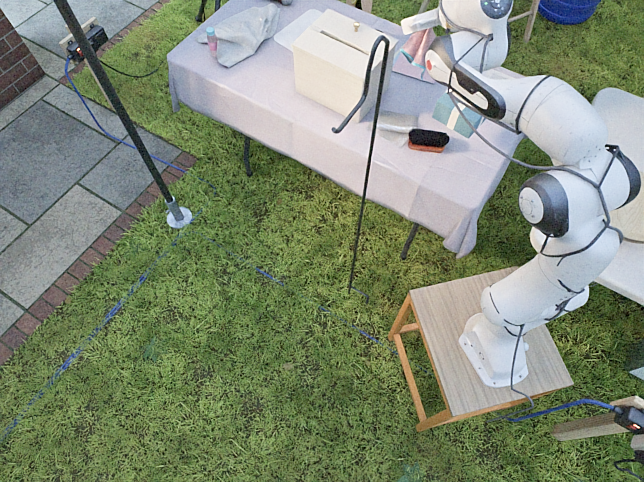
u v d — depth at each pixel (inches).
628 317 77.53
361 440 68.24
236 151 92.59
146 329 75.44
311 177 90.60
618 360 72.12
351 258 81.42
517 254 82.96
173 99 70.05
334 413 69.54
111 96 57.65
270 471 65.92
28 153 92.93
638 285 48.85
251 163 91.91
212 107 66.89
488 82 34.61
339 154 58.97
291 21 68.31
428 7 114.53
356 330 75.75
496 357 49.37
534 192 31.54
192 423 69.17
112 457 66.86
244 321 76.70
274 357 73.92
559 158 31.68
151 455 67.08
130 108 98.18
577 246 32.28
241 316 77.07
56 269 80.95
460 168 55.82
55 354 73.76
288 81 62.50
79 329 75.84
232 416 69.02
